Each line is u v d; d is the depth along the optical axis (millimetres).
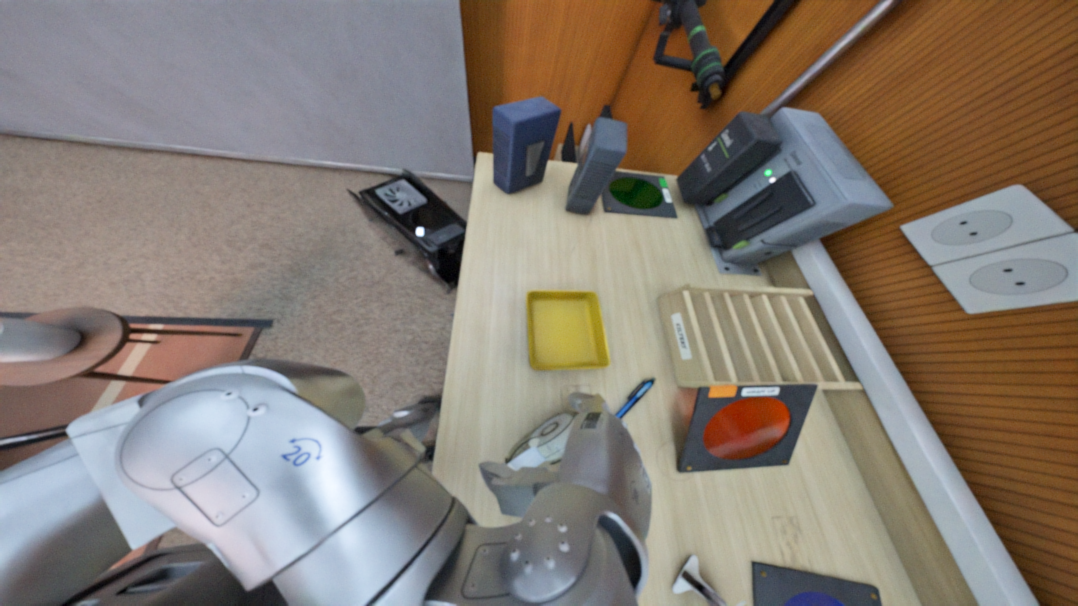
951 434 299
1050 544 243
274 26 903
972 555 256
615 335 387
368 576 83
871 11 365
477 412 316
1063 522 238
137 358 1011
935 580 286
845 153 355
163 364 1015
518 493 164
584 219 480
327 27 905
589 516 110
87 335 727
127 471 88
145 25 902
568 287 411
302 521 84
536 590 83
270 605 224
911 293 335
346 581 81
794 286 441
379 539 89
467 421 310
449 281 1318
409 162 1486
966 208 294
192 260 1209
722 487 318
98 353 712
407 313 1245
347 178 1548
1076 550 232
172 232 1254
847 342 358
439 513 105
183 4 850
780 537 304
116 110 1197
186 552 219
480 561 102
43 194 1244
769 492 323
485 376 335
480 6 1004
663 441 332
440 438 298
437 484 119
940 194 318
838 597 283
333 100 1148
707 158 452
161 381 917
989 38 292
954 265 300
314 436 97
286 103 1162
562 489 128
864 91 393
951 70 316
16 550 82
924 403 319
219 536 83
